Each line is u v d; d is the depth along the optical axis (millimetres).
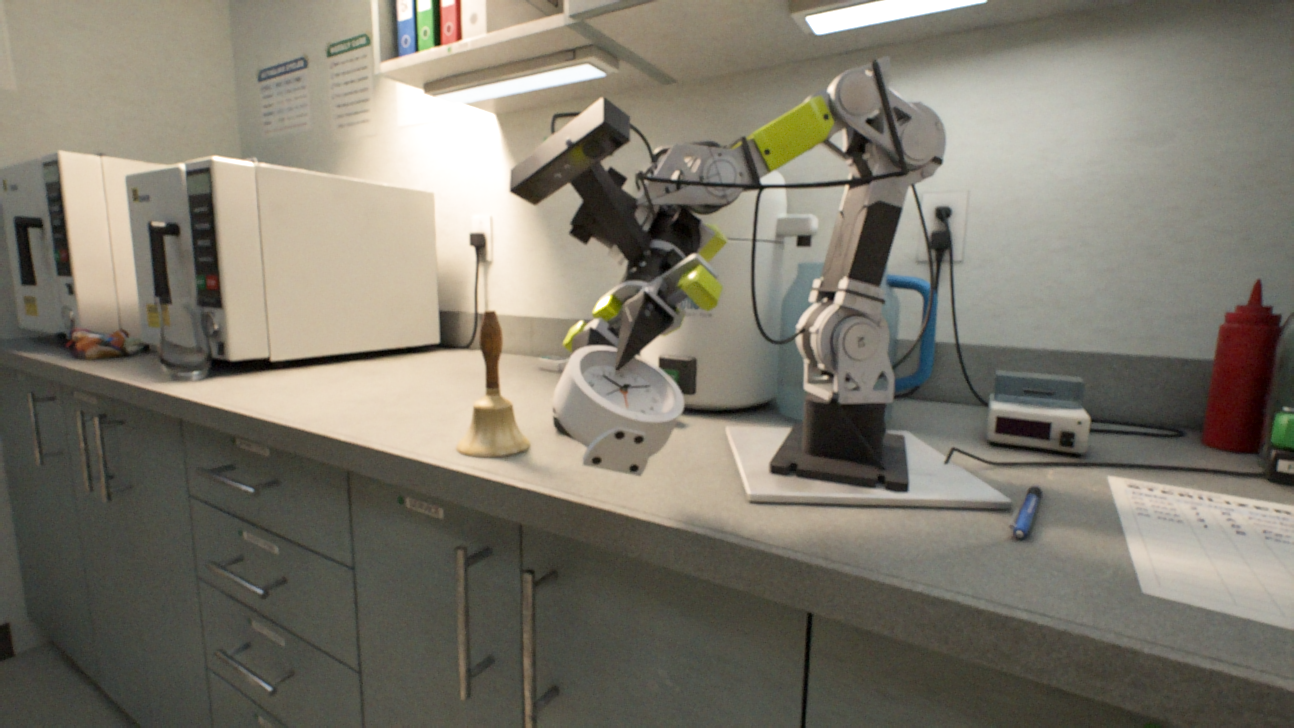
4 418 1546
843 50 983
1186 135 789
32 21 1576
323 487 776
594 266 1317
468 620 597
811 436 595
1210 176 782
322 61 1738
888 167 556
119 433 1132
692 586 494
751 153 525
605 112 436
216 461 930
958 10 831
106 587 1280
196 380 1037
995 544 441
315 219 1185
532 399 928
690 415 838
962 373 944
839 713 440
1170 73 790
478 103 1324
